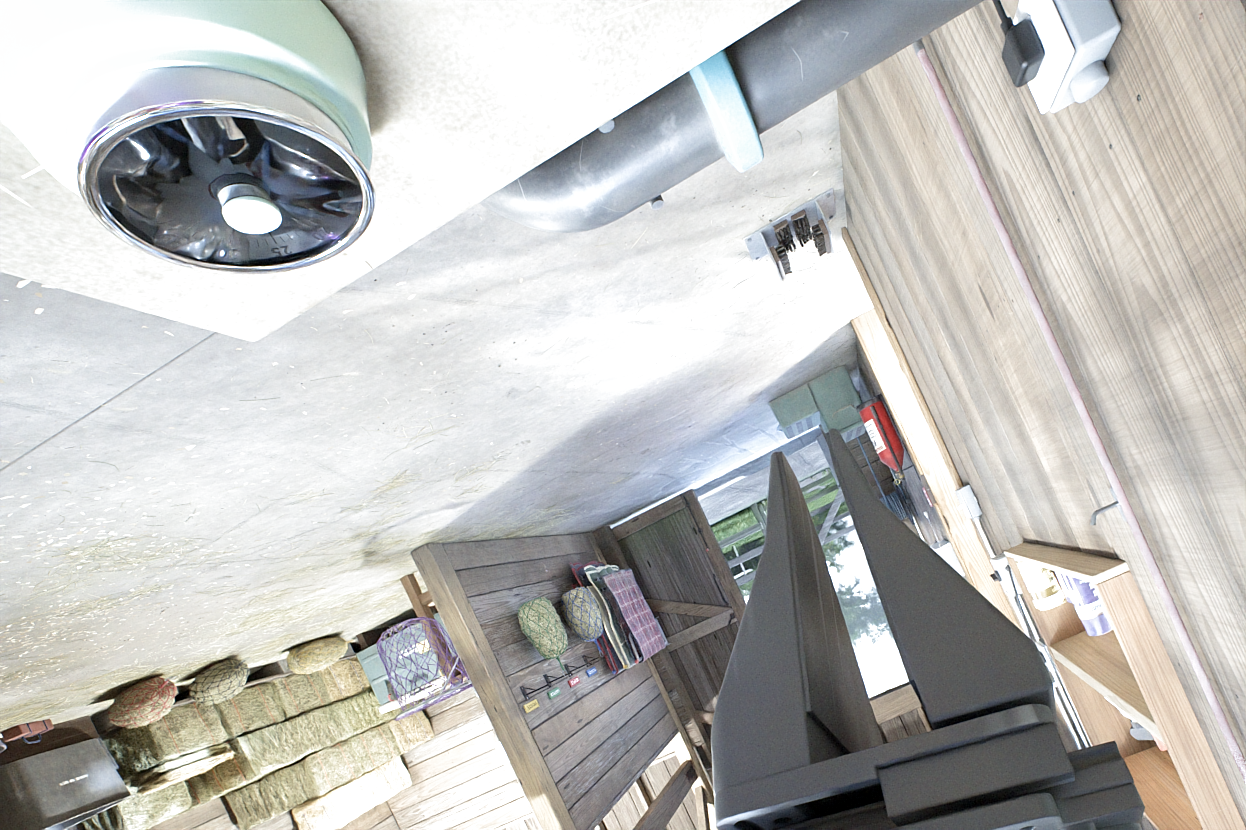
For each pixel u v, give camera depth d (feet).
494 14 0.506
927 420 7.977
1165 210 1.965
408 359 6.321
